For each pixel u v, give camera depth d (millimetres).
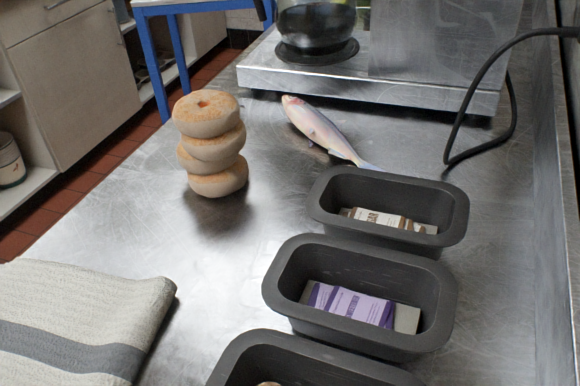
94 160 2416
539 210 549
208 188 639
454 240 469
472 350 445
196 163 629
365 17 1027
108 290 516
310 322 408
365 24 1032
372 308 457
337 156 698
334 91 822
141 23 1457
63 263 556
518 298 487
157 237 602
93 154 2434
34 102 1952
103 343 463
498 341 450
